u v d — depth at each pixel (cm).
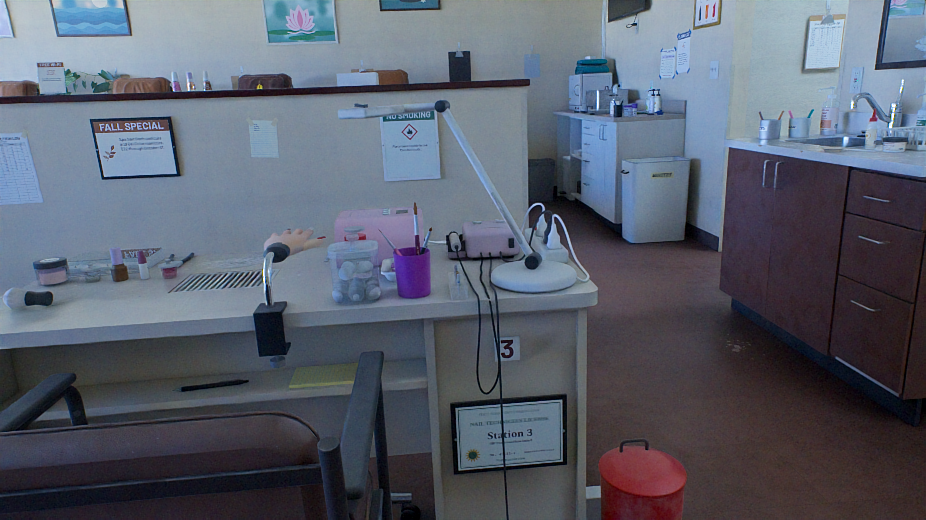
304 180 263.1
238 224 265.3
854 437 203.7
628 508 132.7
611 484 134.0
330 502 66.5
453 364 123.4
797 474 185.8
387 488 122.9
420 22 624.7
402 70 578.8
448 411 125.9
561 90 653.6
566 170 651.1
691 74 452.2
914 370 203.8
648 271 389.3
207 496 66.5
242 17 609.6
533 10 631.4
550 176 637.7
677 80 476.0
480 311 116.7
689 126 460.0
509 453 127.2
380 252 140.0
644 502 130.9
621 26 591.9
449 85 256.7
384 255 140.3
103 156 252.9
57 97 245.2
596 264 409.3
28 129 249.0
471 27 630.1
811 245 243.5
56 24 596.5
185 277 139.6
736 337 284.5
